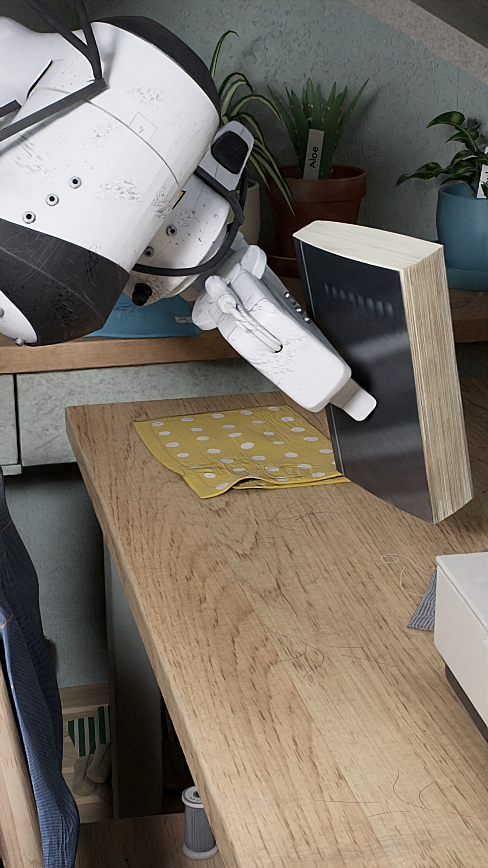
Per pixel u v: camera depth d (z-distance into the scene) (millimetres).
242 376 1471
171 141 782
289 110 1730
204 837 1215
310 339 867
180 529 1099
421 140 1778
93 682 1912
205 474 1196
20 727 814
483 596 814
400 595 993
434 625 944
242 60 1699
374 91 1746
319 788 776
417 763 799
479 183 1560
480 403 1378
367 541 1078
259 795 770
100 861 1218
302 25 1702
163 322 1428
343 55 1723
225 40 1687
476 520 1115
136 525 1106
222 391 1472
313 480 1182
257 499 1155
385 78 1744
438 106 1769
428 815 753
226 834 743
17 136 773
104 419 1336
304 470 1205
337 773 789
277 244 1664
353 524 1108
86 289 762
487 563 855
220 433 1290
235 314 850
